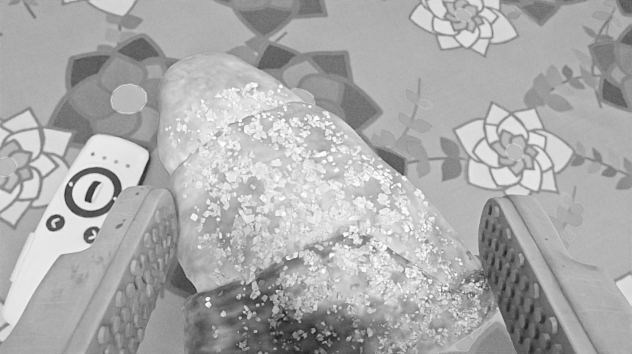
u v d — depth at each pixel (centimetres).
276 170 12.3
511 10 47.3
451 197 39.2
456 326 11.5
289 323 10.9
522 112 43.1
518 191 40.1
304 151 13.0
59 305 8.6
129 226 10.5
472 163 40.5
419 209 13.2
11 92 37.6
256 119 13.5
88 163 34.2
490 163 40.8
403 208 12.5
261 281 10.9
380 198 12.4
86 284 9.0
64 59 39.2
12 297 30.6
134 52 40.2
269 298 10.9
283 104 14.7
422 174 39.6
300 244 11.5
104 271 9.3
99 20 40.9
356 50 43.2
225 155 12.9
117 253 9.8
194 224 12.9
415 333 11.1
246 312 11.1
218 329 11.4
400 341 11.0
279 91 15.1
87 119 37.6
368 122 40.7
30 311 8.5
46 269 31.3
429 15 45.8
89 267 9.3
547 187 40.6
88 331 8.2
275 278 10.8
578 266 9.6
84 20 40.7
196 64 15.1
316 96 41.0
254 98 14.4
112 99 38.5
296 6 44.1
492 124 42.2
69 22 40.5
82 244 32.2
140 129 37.8
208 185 12.8
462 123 41.9
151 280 11.0
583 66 45.9
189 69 14.9
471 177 40.1
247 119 13.6
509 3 47.6
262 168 12.3
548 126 42.9
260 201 12.0
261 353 11.0
